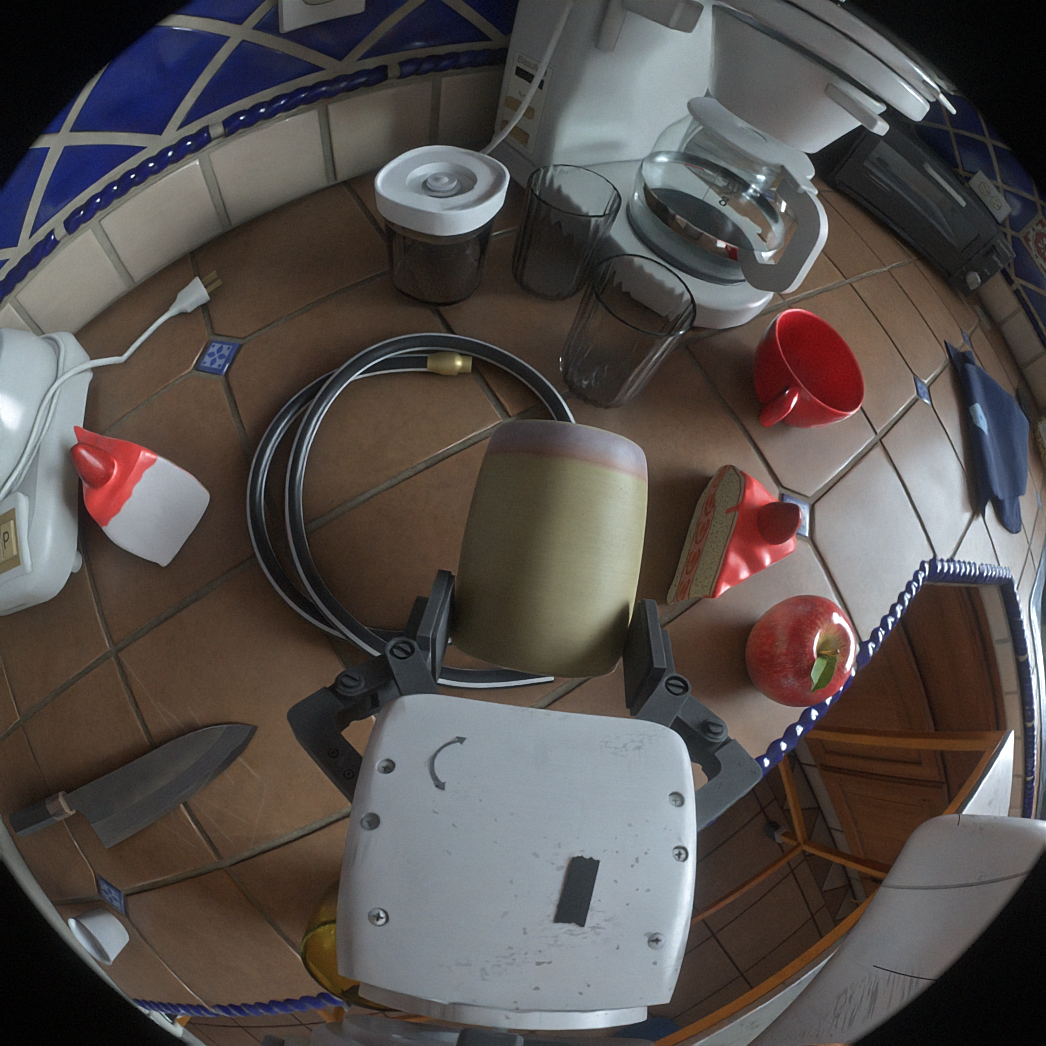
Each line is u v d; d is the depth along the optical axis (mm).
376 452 313
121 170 195
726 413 364
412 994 65
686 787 124
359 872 93
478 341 329
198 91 180
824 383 364
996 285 544
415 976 70
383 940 77
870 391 410
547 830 107
